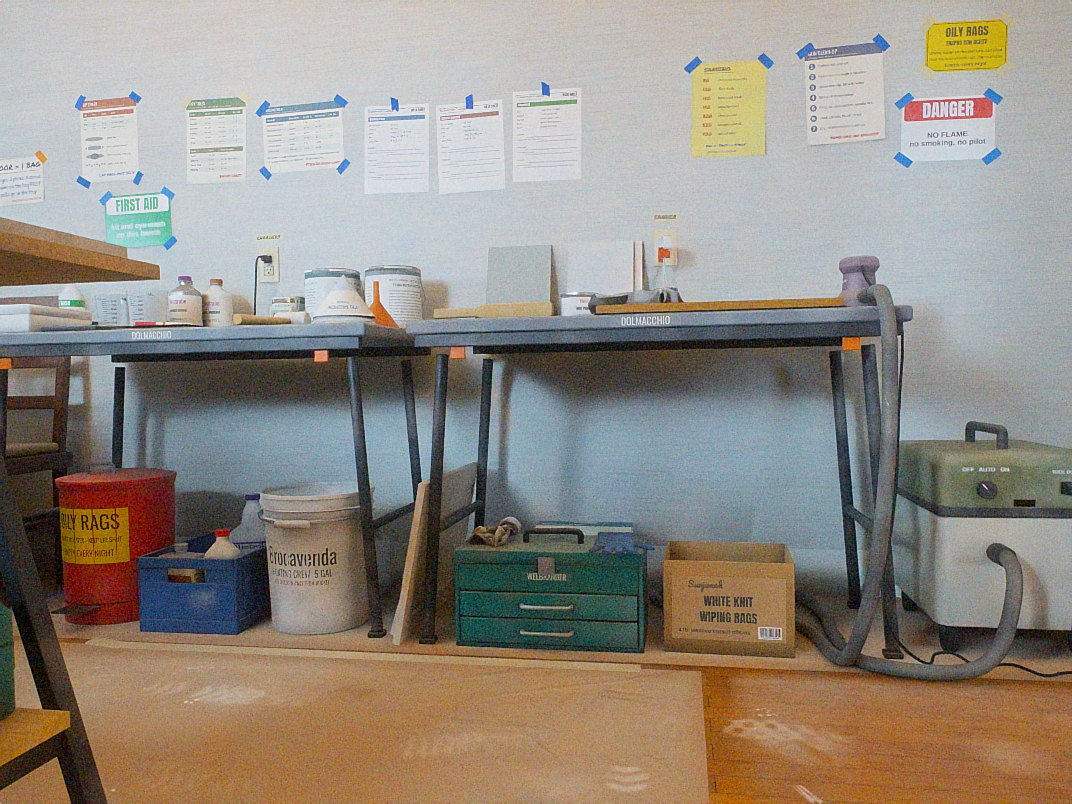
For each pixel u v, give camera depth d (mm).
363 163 2656
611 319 1884
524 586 1983
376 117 2641
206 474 2792
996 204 2329
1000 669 1797
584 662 1884
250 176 2727
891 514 1694
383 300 2411
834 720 1548
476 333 1950
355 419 2083
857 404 2413
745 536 2483
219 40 2730
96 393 2856
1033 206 2312
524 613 1979
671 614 1943
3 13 2869
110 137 2810
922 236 2366
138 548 2283
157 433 2819
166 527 2364
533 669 1846
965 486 1852
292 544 2108
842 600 2372
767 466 2465
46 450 2643
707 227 2472
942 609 1876
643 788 1301
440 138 2607
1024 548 1834
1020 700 1628
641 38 2487
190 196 2767
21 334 2160
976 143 2331
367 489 2092
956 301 2356
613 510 2551
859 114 2384
